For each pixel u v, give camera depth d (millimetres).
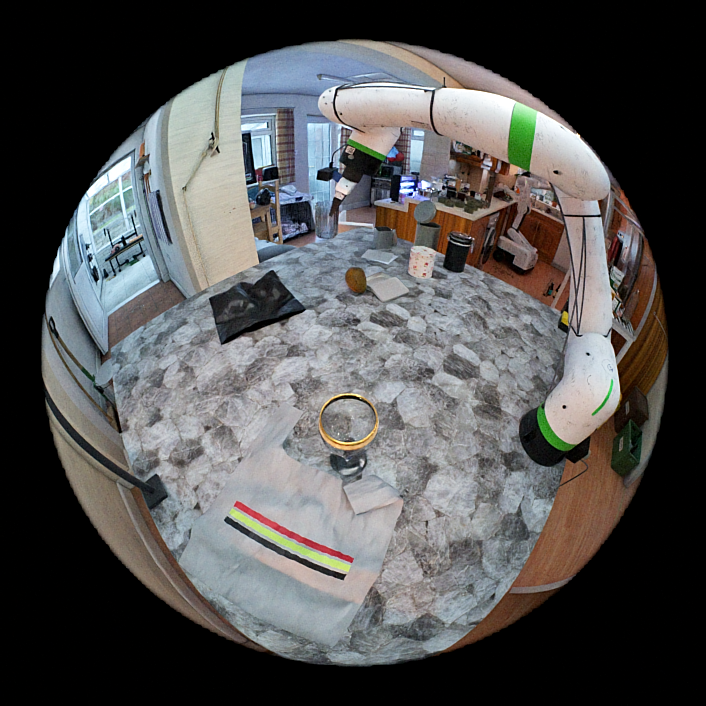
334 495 384
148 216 1899
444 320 749
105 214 5919
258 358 620
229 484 387
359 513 362
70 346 976
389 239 1098
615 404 252
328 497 382
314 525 344
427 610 236
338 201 527
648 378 973
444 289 885
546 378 586
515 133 174
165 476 377
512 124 165
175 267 2087
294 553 296
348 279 806
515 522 335
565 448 361
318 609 240
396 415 516
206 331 692
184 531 306
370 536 341
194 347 642
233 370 588
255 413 507
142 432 437
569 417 332
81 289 1319
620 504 702
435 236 964
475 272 1016
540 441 405
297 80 1627
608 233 2467
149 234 2130
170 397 516
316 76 1554
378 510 373
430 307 796
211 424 478
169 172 570
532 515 337
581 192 173
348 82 1779
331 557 298
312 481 405
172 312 768
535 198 3239
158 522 302
